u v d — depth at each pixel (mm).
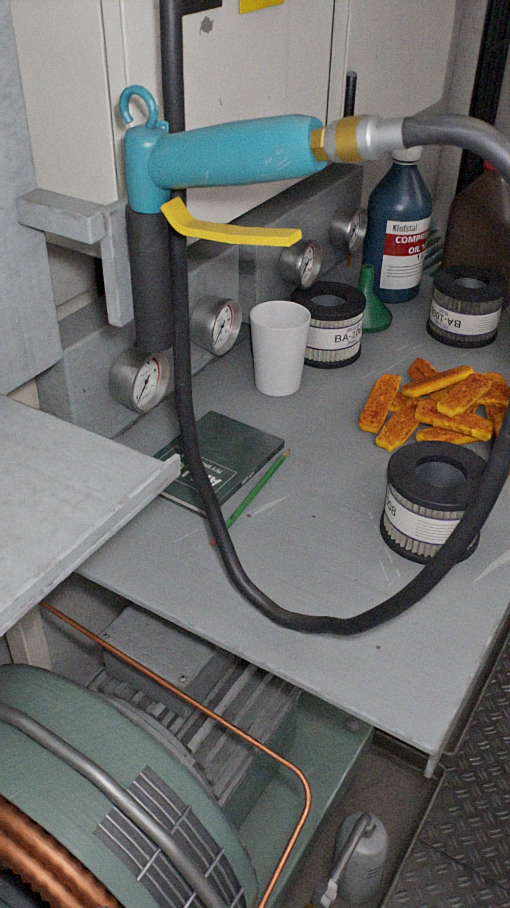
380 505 847
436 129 369
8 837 687
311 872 1168
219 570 768
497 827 1502
